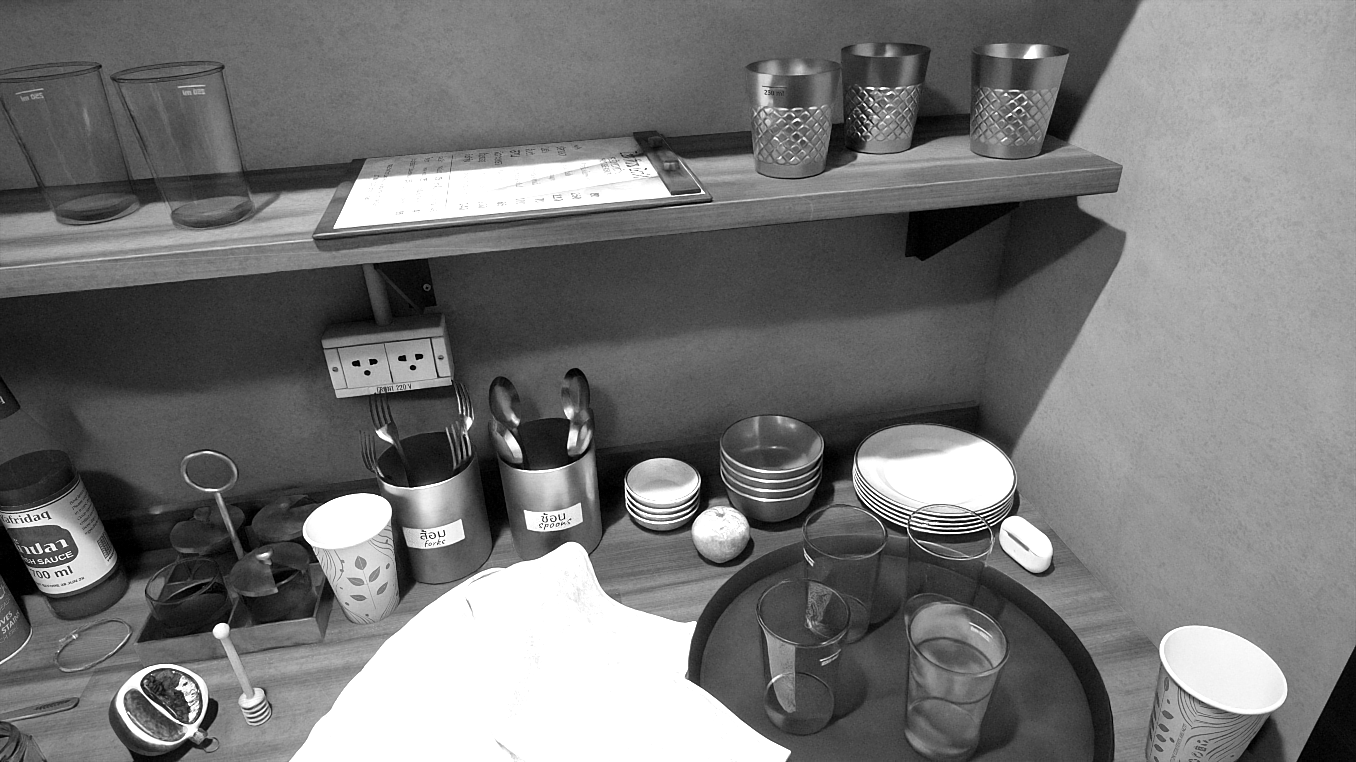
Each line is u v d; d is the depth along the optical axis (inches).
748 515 35.96
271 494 36.69
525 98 31.71
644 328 37.26
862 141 29.92
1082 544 35.33
